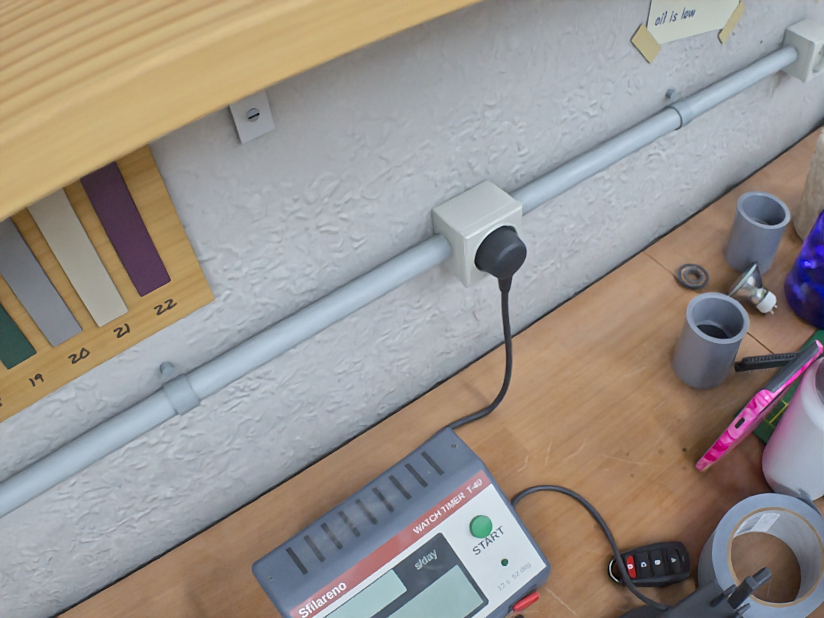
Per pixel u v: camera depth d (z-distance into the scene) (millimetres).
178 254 396
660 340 666
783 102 778
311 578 446
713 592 436
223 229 414
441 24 415
